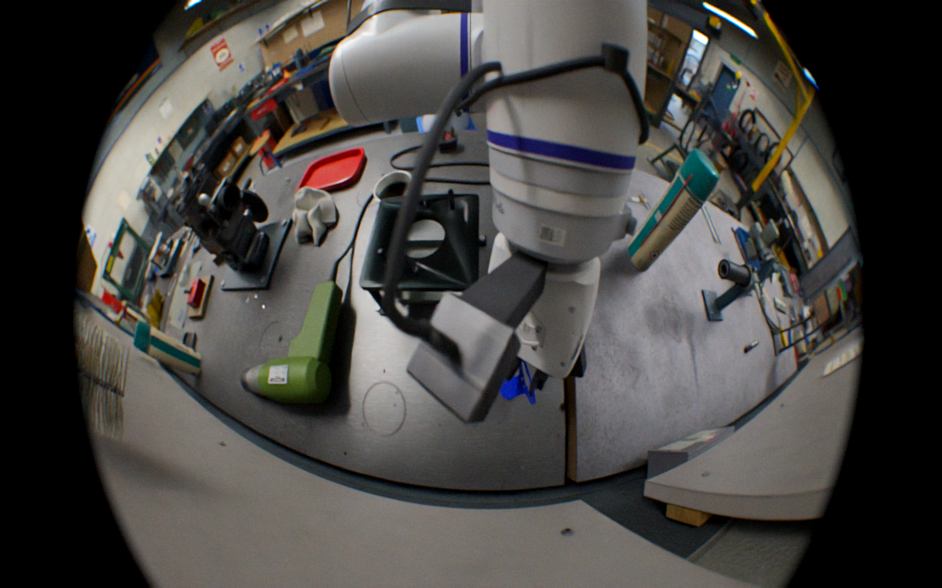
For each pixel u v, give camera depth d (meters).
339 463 0.280
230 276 0.395
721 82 1.672
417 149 0.510
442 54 0.134
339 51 0.124
